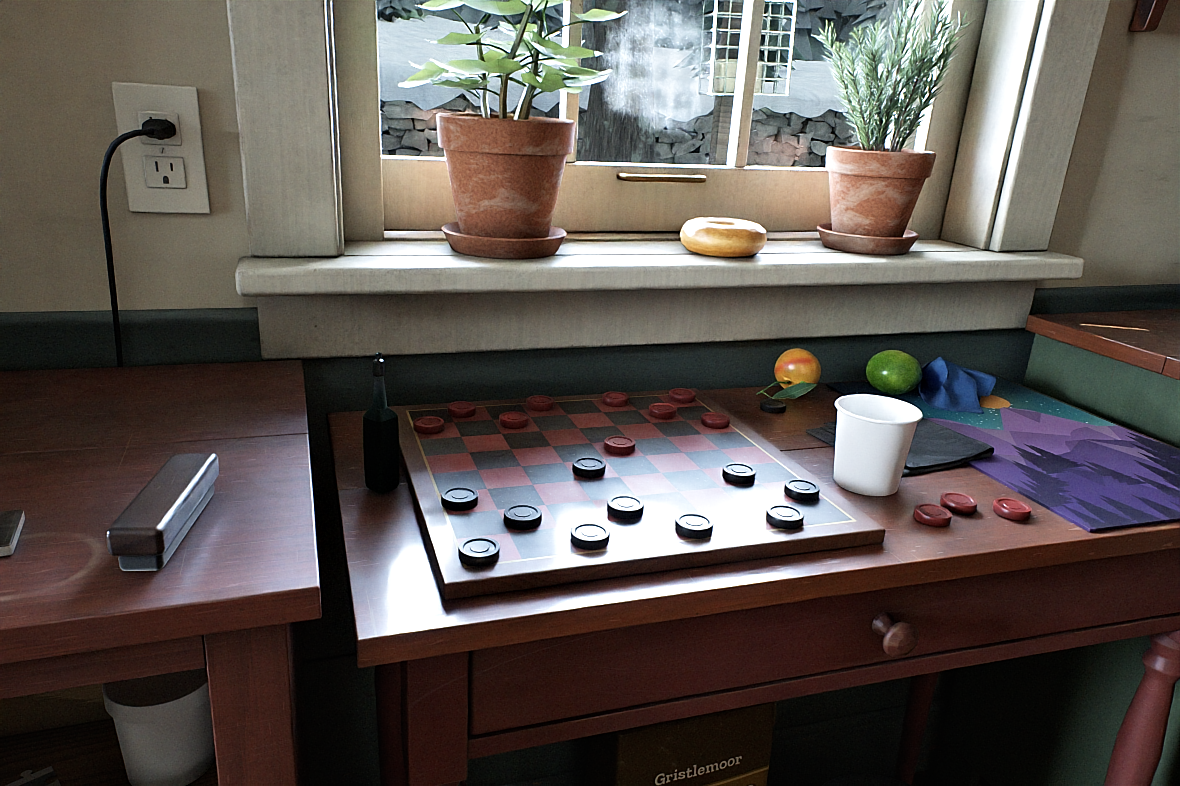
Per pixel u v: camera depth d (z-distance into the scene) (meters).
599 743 1.066
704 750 1.059
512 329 0.968
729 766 1.080
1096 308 1.248
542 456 0.801
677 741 1.042
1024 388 1.120
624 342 1.018
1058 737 1.204
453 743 0.641
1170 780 1.055
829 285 1.081
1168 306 1.291
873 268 1.028
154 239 0.842
